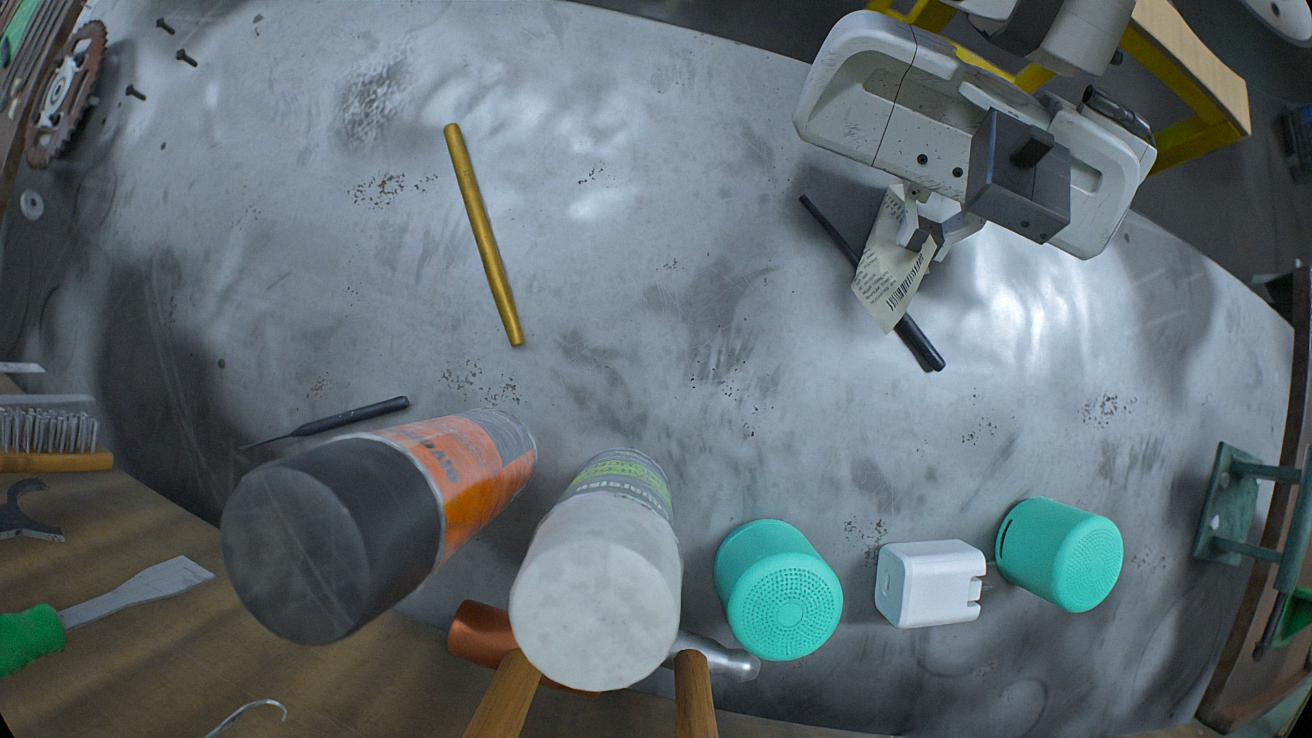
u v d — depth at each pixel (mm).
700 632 369
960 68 241
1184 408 375
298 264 377
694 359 375
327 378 374
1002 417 375
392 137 380
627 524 200
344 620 143
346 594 143
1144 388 375
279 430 373
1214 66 412
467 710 272
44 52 377
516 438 337
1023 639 369
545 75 382
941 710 367
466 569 370
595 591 178
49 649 110
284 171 379
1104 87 1254
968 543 371
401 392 374
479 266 377
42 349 374
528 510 372
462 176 367
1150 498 372
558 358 375
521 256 377
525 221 378
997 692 367
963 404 375
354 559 144
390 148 380
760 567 295
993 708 367
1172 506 372
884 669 368
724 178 379
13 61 368
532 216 378
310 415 374
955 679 368
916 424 374
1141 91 1255
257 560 143
